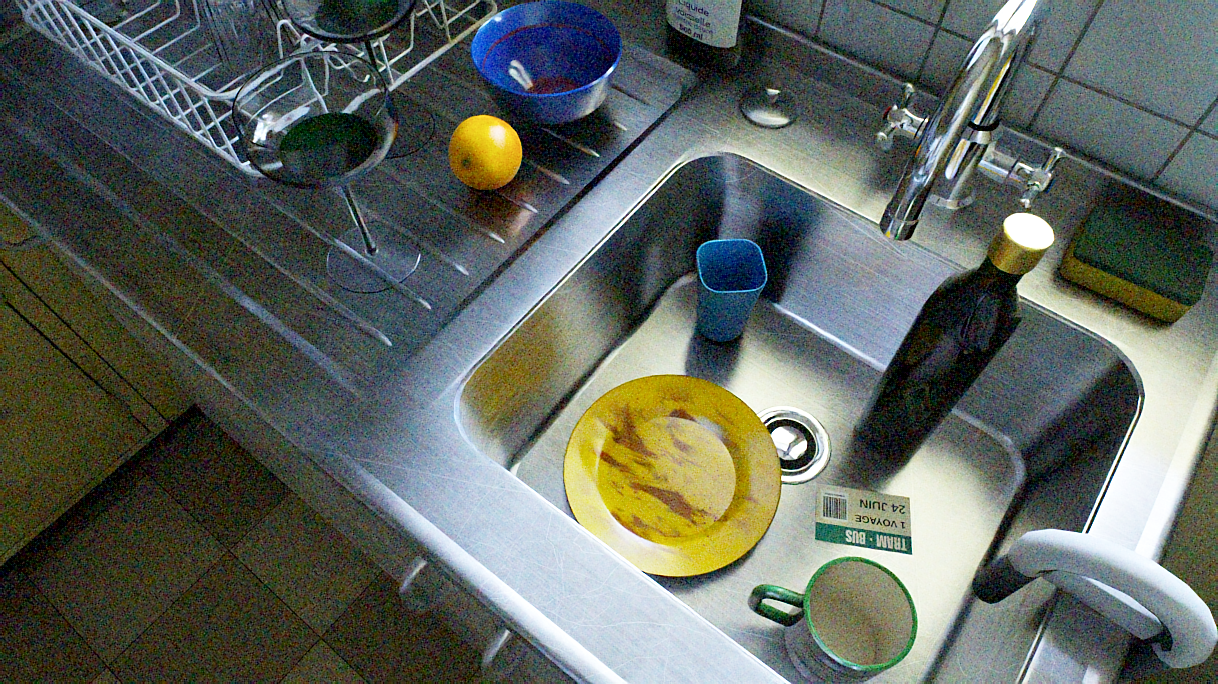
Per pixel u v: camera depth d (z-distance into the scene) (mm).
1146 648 490
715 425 747
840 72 764
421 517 538
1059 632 495
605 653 490
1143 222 641
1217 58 571
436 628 1344
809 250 753
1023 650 500
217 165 733
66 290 1155
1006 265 521
